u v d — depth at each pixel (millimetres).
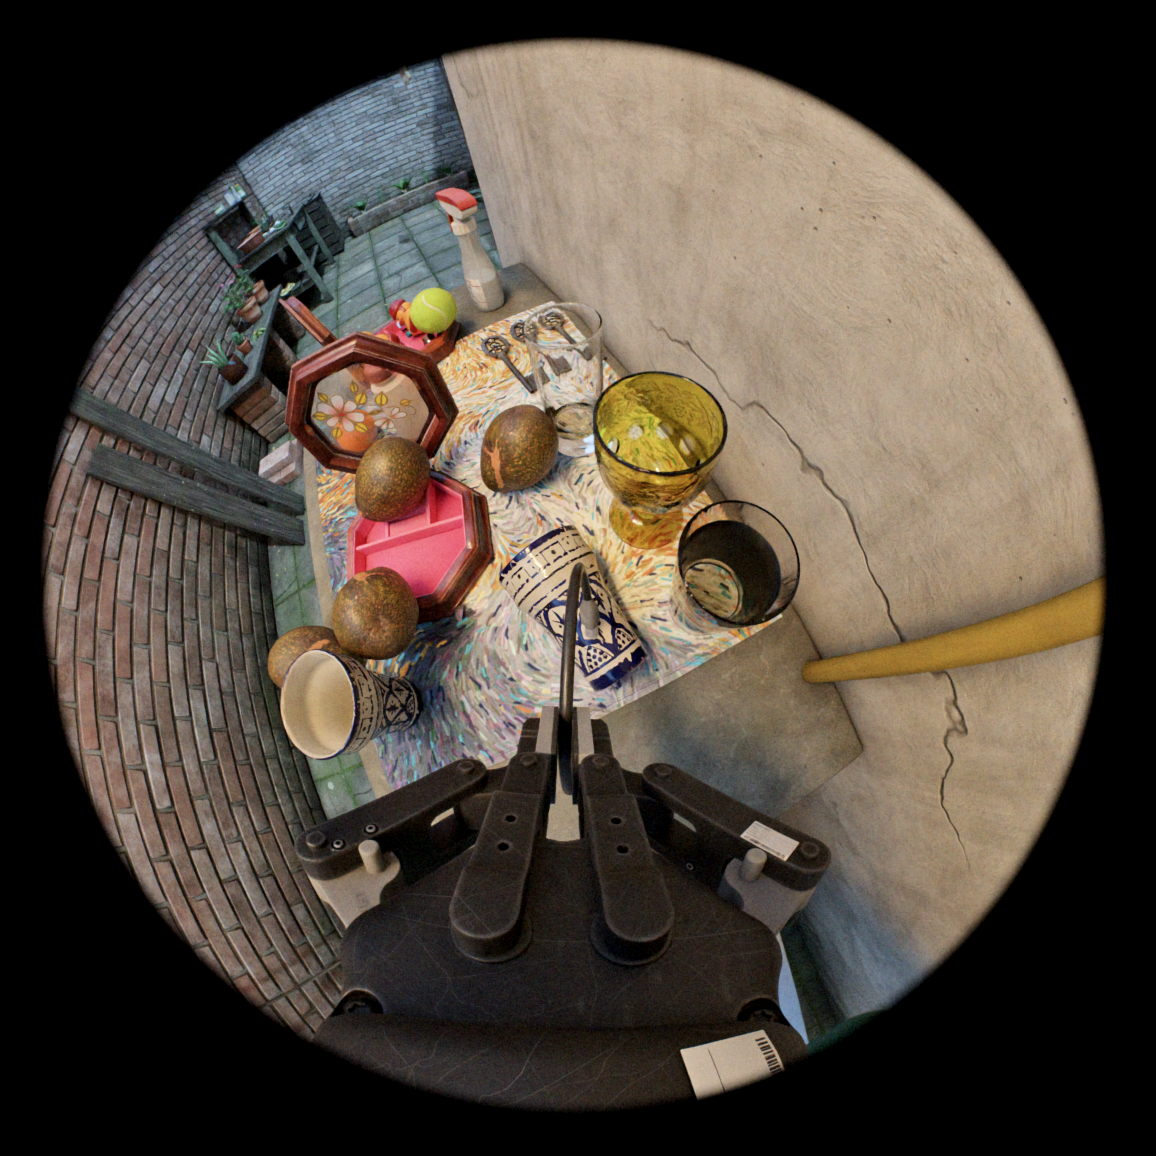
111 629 511
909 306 94
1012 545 93
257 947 441
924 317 90
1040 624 69
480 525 359
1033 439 65
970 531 117
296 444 1574
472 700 323
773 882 60
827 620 277
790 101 55
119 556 599
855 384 152
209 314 1187
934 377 103
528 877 58
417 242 2313
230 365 1174
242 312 1377
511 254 570
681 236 200
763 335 197
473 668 332
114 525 586
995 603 110
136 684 553
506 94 194
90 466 465
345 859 59
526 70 140
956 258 56
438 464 404
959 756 149
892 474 156
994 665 116
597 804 79
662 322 297
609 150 182
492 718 317
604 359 424
